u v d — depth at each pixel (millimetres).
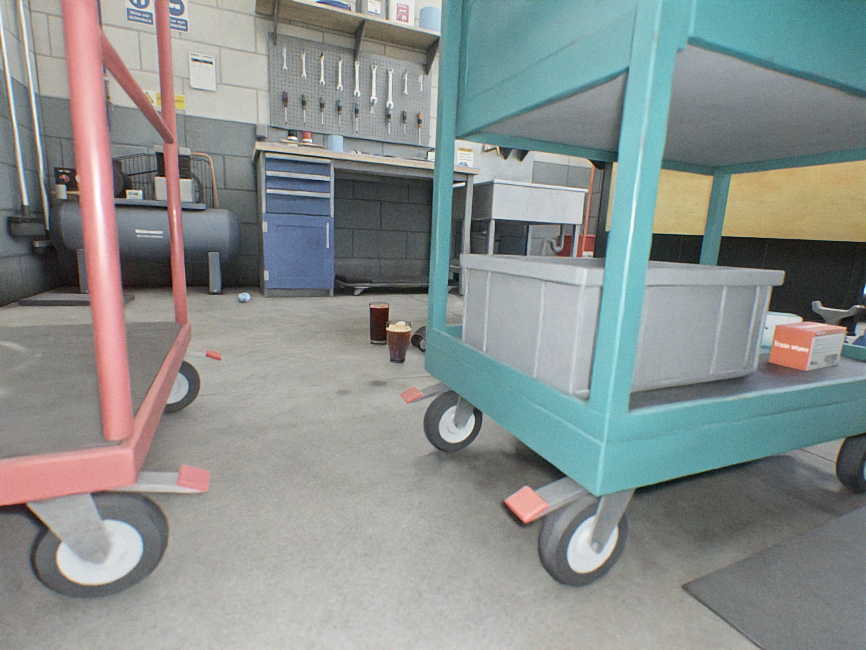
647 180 418
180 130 2965
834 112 627
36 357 718
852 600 551
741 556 629
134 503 501
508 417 625
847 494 805
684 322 625
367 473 801
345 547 610
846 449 791
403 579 558
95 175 410
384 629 486
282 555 590
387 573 567
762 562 611
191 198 2746
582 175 4283
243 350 1568
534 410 569
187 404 1028
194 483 515
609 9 476
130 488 493
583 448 490
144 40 2800
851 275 1942
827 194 1866
